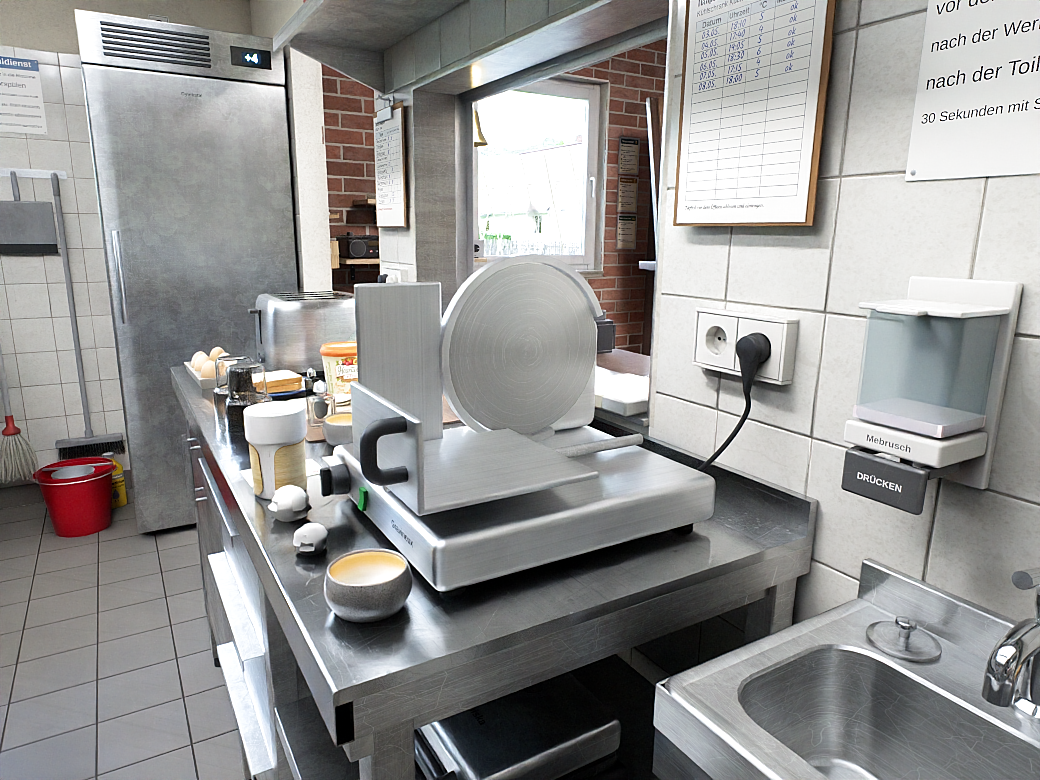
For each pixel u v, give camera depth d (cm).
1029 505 64.0
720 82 87.3
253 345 288.3
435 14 154.3
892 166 71.6
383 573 70.9
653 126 396.5
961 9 64.3
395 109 180.3
